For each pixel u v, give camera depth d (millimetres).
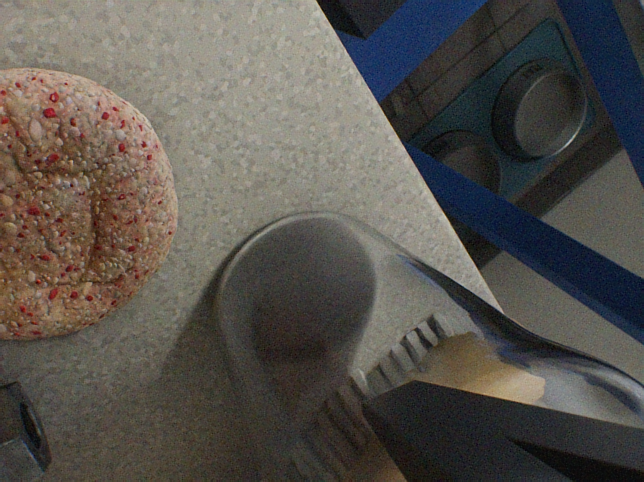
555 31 1317
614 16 239
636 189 1318
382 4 818
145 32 176
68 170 171
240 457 249
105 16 171
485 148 1297
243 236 212
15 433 180
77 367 208
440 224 240
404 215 233
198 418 235
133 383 219
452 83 1281
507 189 1436
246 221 210
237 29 185
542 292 1271
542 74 1287
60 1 166
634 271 1194
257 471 256
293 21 190
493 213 667
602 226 1301
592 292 544
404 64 977
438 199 747
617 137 1431
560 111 1394
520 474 64
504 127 1327
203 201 202
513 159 1409
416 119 1283
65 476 223
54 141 166
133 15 173
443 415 77
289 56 194
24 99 160
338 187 218
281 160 206
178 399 228
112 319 206
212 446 242
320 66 199
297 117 202
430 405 80
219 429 240
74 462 222
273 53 191
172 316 214
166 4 175
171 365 221
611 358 1105
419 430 74
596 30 255
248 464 252
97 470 227
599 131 1473
